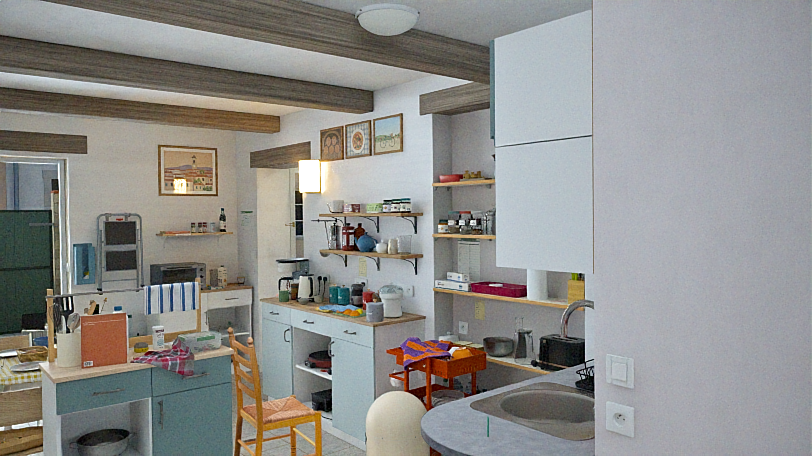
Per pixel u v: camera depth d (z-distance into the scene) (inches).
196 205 247.26
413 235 169.87
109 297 226.49
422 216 166.79
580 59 70.76
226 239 255.54
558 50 73.09
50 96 179.09
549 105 74.26
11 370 135.28
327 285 204.72
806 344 53.50
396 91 174.38
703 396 60.49
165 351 118.62
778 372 55.26
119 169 228.40
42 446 122.10
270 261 247.88
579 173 71.18
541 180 75.41
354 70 156.39
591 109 69.77
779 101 54.75
